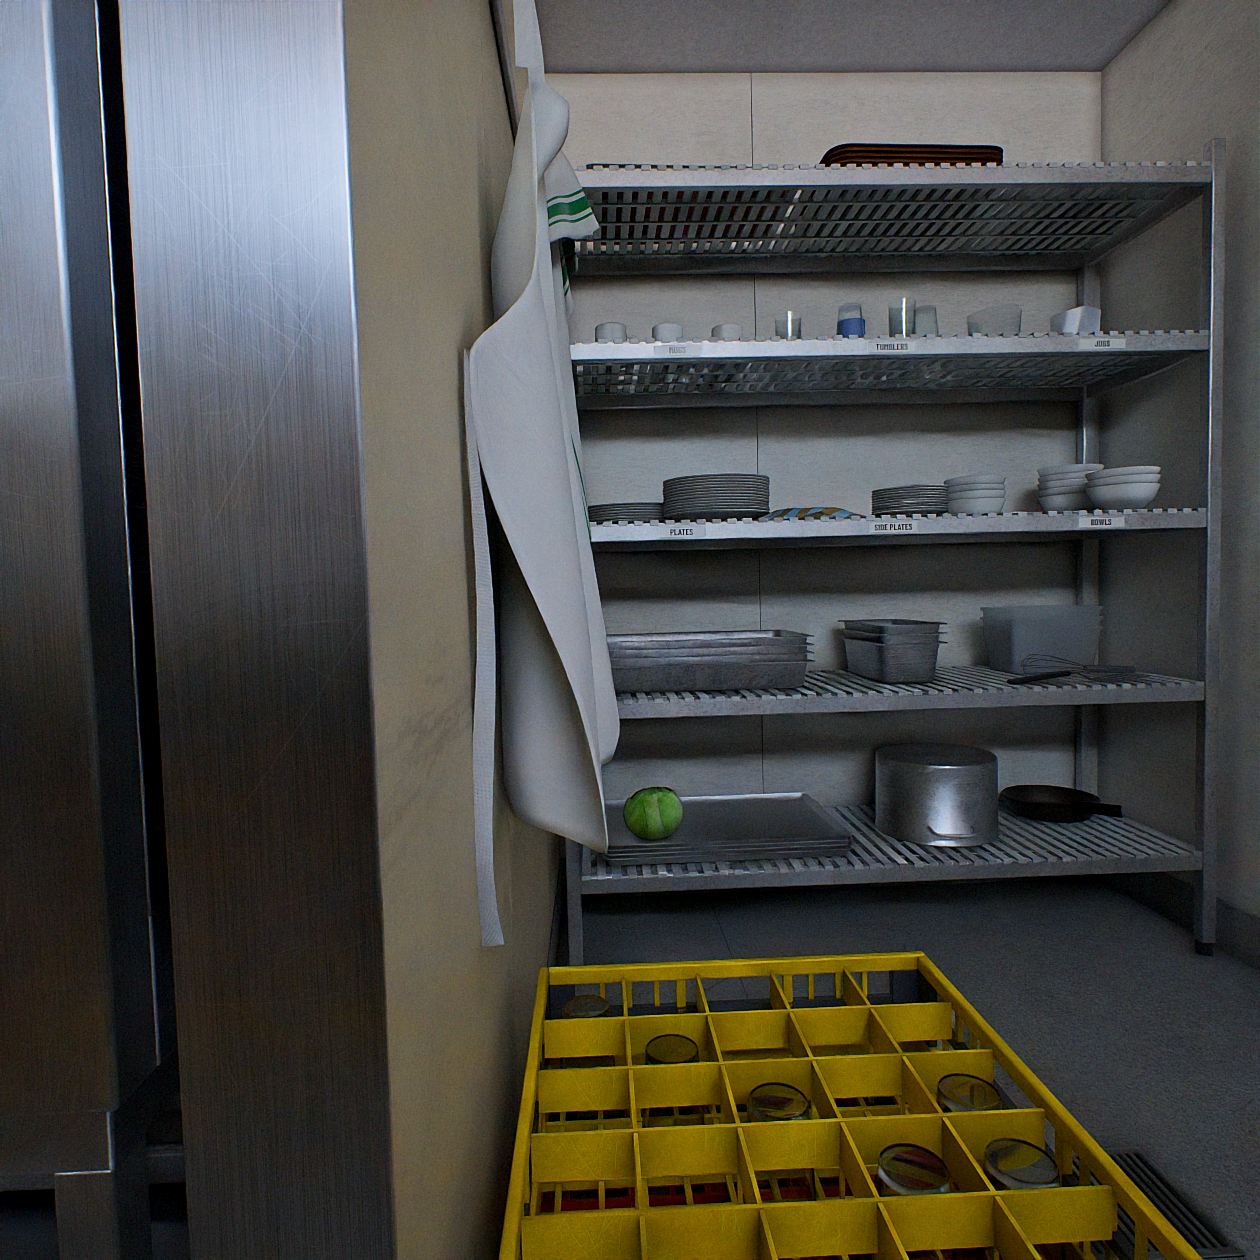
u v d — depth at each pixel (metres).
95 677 0.446
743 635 2.170
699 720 2.287
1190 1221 1.091
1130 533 2.068
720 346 1.741
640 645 1.864
